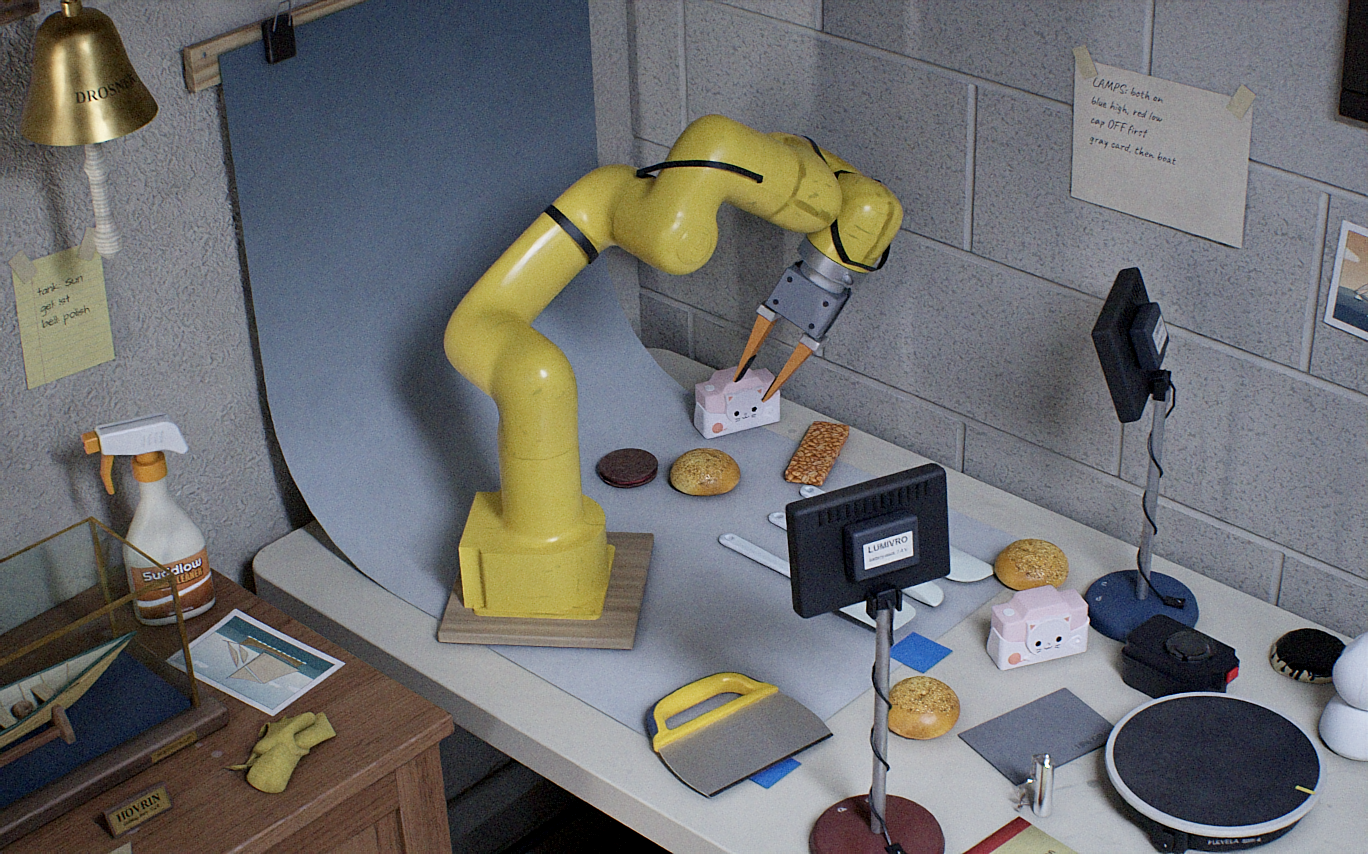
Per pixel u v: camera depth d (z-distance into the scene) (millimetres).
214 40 2118
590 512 2265
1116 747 1987
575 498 2217
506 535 2231
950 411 2477
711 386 2541
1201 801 1918
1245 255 2107
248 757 2002
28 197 2046
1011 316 2351
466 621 2237
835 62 2375
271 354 2306
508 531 2232
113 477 2241
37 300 2093
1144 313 2069
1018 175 2265
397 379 2447
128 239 2152
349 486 2390
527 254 2227
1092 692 2126
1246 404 2180
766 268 2584
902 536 1778
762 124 2491
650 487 2468
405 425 2450
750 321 2641
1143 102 2115
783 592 2286
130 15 2060
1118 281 2100
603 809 2063
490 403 2520
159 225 2175
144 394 2235
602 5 2535
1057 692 2123
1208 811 1906
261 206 2229
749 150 2160
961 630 2221
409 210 2384
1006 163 2269
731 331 2672
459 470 2462
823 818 1959
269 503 2418
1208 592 2261
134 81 1888
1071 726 2078
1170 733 2001
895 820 1948
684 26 2516
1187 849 1926
